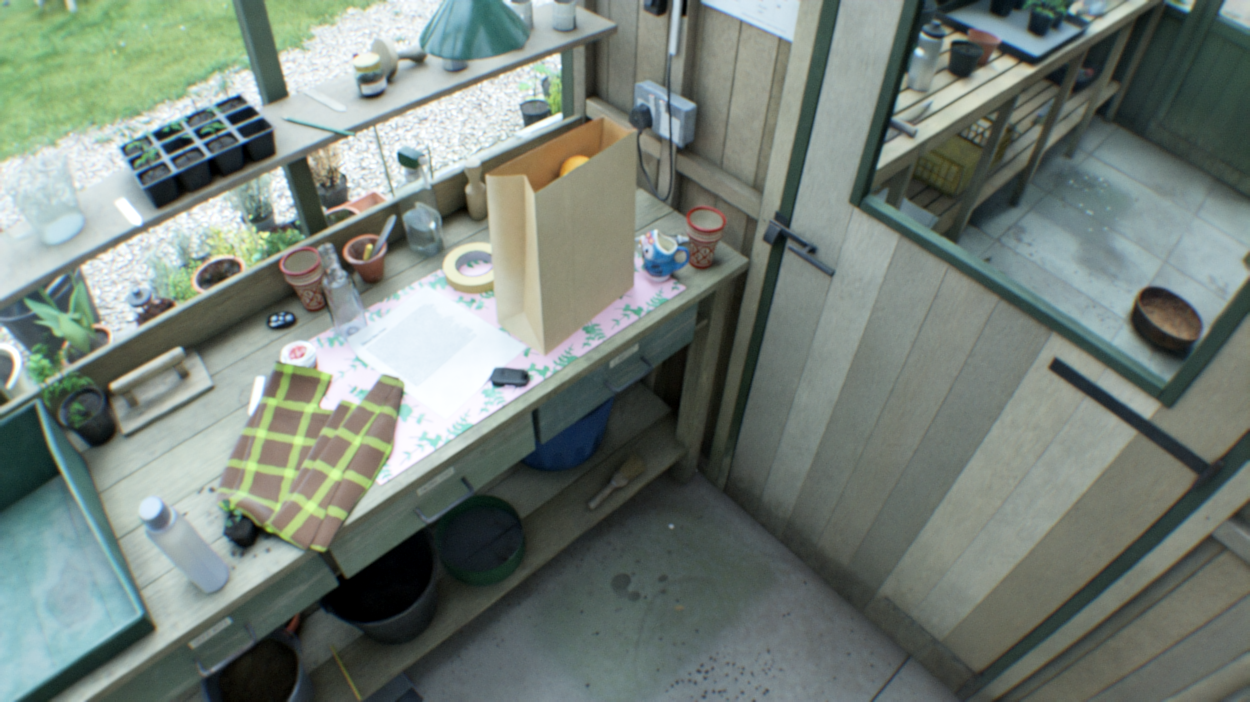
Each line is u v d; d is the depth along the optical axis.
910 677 1.838
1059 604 1.369
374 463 1.190
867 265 1.339
